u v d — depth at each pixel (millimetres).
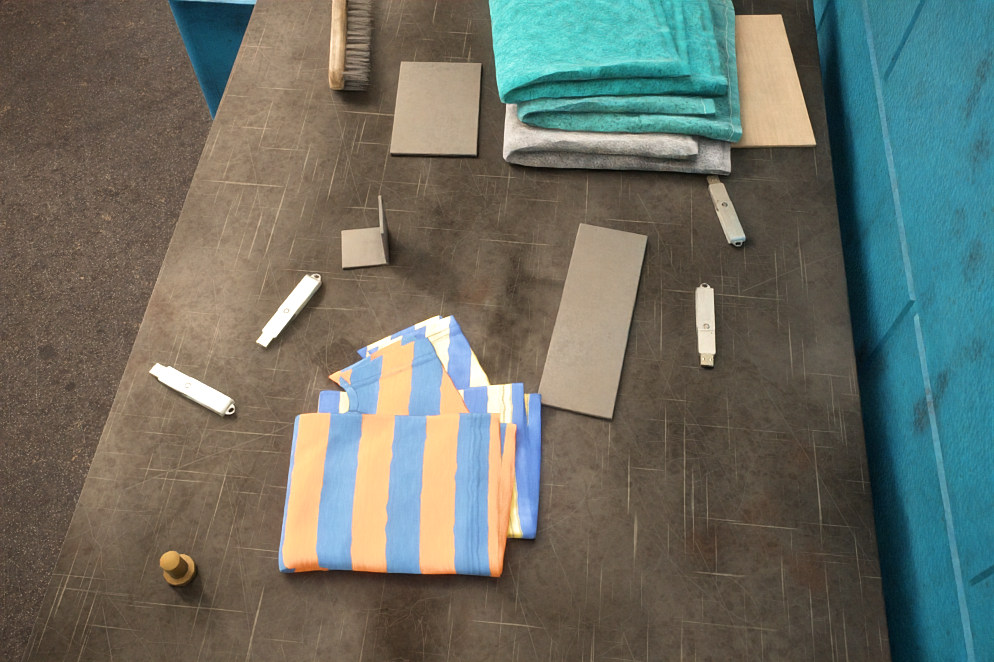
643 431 689
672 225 791
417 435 669
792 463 676
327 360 721
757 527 650
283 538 633
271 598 624
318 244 780
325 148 837
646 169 816
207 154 834
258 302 750
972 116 620
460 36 915
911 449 675
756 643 609
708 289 748
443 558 621
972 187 611
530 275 764
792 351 725
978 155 606
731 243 781
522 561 638
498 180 817
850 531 649
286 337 732
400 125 847
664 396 705
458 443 665
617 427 691
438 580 631
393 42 910
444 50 904
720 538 646
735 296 753
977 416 578
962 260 617
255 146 839
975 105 617
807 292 755
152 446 683
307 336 733
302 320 741
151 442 685
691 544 644
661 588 628
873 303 779
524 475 662
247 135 846
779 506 658
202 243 781
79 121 2012
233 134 846
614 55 827
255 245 780
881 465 730
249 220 794
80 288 1782
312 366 719
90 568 635
